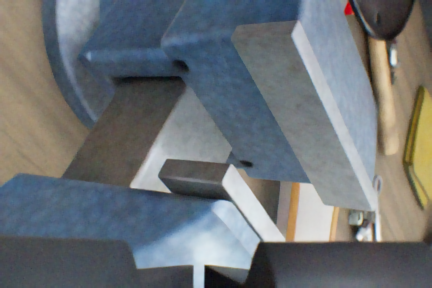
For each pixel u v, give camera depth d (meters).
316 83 0.234
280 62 0.231
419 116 0.915
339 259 0.062
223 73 0.267
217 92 0.282
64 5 0.329
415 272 0.061
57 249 0.063
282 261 0.062
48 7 0.331
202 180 0.189
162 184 0.274
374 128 0.312
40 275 0.060
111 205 0.211
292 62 0.228
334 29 0.263
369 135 0.300
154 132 0.275
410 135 0.905
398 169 0.878
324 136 0.260
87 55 0.307
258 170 0.329
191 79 0.282
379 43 0.718
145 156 0.267
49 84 0.342
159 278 0.090
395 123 0.781
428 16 0.931
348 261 0.062
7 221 0.235
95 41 0.312
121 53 0.293
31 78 0.331
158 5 0.305
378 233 0.799
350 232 0.735
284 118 0.262
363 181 0.282
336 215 0.531
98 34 0.315
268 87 0.248
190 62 0.271
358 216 0.721
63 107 0.351
